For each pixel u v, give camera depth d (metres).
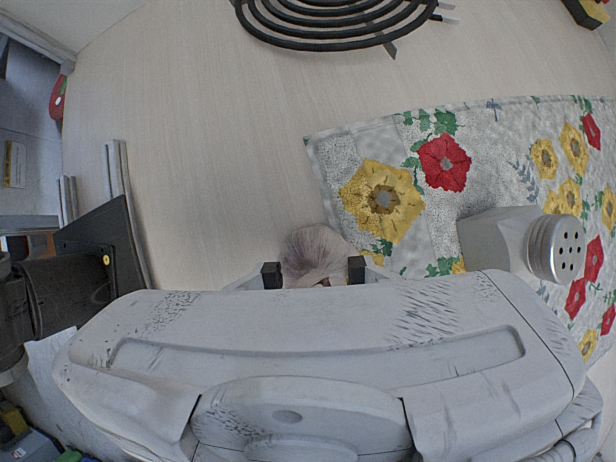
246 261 0.199
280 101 0.189
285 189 0.193
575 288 0.166
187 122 0.197
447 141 0.175
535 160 0.166
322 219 0.192
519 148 0.167
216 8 0.188
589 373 0.167
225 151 0.196
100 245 0.179
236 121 0.194
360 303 0.088
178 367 0.067
